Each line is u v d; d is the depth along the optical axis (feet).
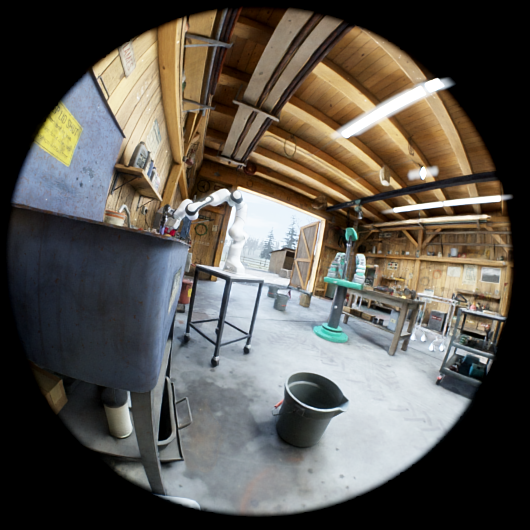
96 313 0.637
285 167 13.901
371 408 2.879
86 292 0.616
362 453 1.705
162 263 0.781
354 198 16.809
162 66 2.368
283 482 1.301
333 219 22.058
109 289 0.661
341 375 4.357
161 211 6.038
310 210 20.586
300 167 14.116
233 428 2.208
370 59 3.811
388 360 5.465
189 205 4.028
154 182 4.444
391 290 7.559
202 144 11.134
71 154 1.250
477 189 7.227
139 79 2.058
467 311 3.129
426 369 4.543
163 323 0.978
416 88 3.627
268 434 2.187
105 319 0.656
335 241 23.265
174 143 5.814
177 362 3.659
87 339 0.616
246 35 3.681
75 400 0.906
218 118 9.135
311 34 2.815
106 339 0.657
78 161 1.427
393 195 12.163
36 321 0.487
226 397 2.945
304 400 2.821
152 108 3.225
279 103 6.325
